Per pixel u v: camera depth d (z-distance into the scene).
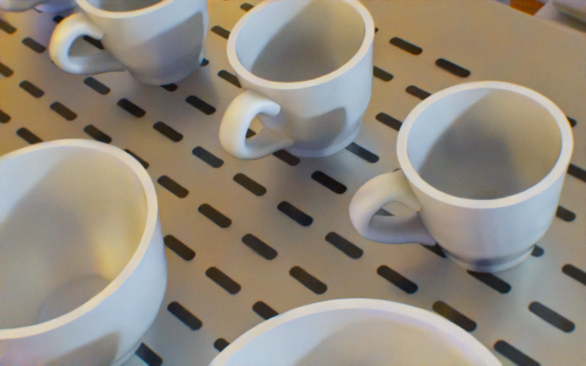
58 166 0.400
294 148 0.451
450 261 0.402
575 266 0.390
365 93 0.431
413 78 0.476
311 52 0.466
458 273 0.398
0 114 0.512
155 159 0.471
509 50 0.477
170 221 0.443
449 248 0.381
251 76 0.416
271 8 0.447
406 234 0.387
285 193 0.442
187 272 0.422
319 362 0.326
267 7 0.446
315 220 0.429
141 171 0.376
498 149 0.405
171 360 0.395
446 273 0.399
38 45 0.545
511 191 0.406
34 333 0.334
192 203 0.448
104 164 0.393
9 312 0.403
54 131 0.497
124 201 0.401
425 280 0.398
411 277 0.400
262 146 0.429
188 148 0.472
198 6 0.478
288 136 0.436
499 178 0.409
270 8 0.447
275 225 0.431
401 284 0.398
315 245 0.420
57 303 0.411
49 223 0.416
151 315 0.373
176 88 0.501
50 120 0.503
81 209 0.414
